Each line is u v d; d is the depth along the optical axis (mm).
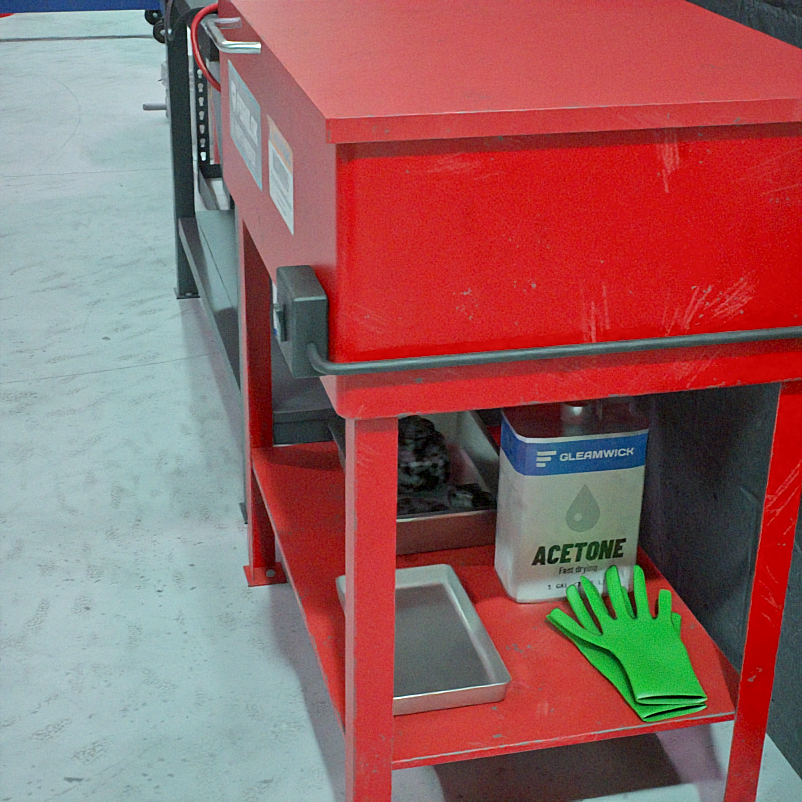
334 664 1699
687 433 2101
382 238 1274
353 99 1264
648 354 1387
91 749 1884
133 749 1886
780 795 1826
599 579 1829
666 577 2221
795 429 1487
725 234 1354
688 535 2128
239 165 1853
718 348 1403
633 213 1323
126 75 5429
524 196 1290
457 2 1712
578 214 1310
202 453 2648
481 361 1327
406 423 2092
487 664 1693
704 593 2091
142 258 3597
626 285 1351
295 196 1464
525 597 1820
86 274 3487
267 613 2178
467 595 1783
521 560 1798
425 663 1697
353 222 1263
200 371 2980
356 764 1526
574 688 1665
